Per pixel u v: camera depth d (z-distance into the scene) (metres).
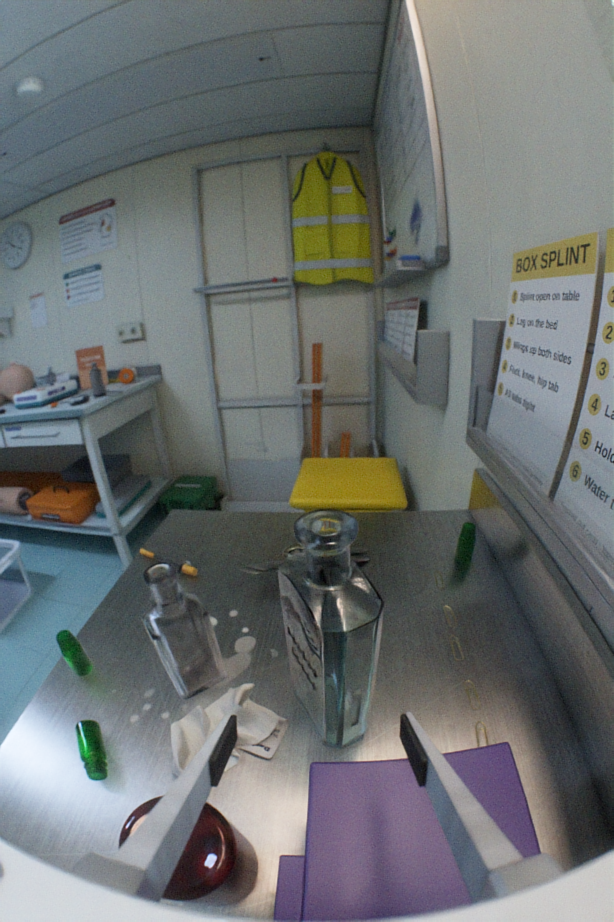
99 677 0.275
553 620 0.258
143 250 1.651
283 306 1.704
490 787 0.113
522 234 0.315
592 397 0.198
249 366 1.835
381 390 1.806
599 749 0.149
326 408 1.874
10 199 1.385
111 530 1.512
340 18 0.581
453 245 0.556
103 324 1.823
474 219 0.441
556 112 0.184
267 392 1.877
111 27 0.481
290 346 1.775
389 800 0.118
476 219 0.433
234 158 1.416
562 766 0.162
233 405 1.896
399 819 0.108
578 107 0.155
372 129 1.316
